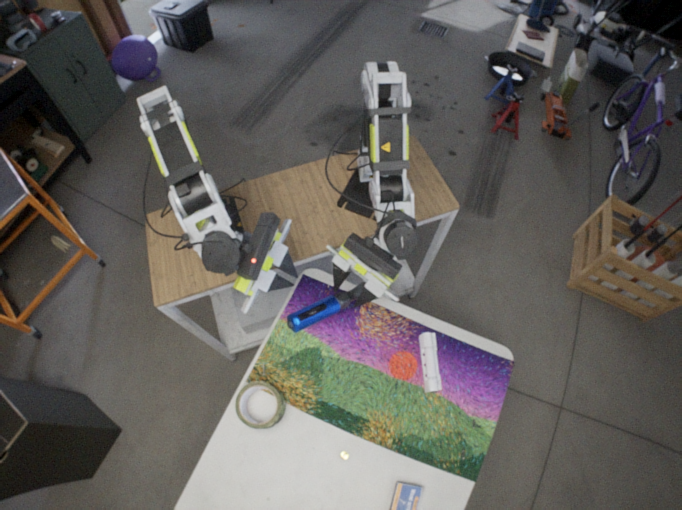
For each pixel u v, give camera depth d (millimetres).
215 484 724
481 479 1326
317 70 2549
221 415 1465
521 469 1334
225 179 2062
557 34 2840
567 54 2831
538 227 1908
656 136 1671
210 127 2274
